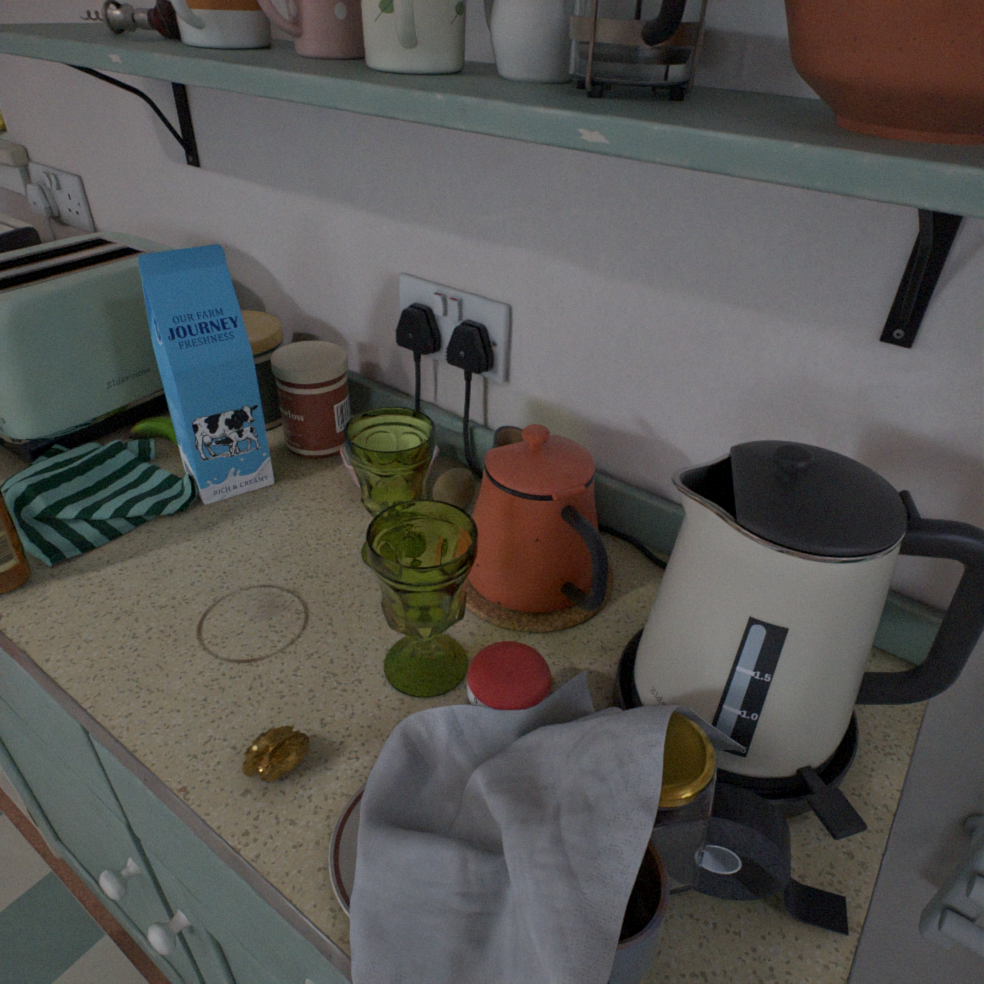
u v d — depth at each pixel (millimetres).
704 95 498
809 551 416
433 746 530
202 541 744
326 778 530
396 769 505
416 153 734
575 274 688
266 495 813
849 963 442
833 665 458
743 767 503
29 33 715
